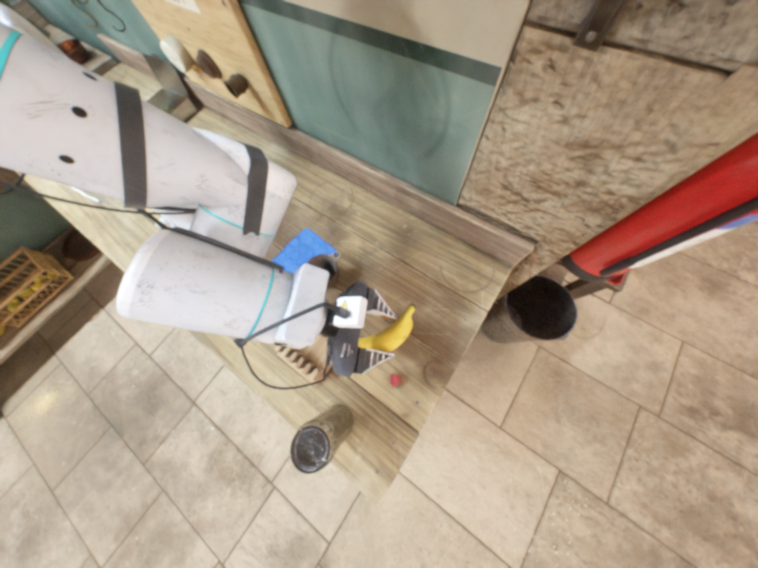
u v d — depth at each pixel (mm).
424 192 569
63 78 182
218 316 251
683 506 1046
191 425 1312
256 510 1161
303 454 341
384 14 324
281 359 552
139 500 1212
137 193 231
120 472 1261
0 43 162
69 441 1333
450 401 1253
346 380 526
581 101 279
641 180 308
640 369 1234
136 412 1357
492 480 1128
